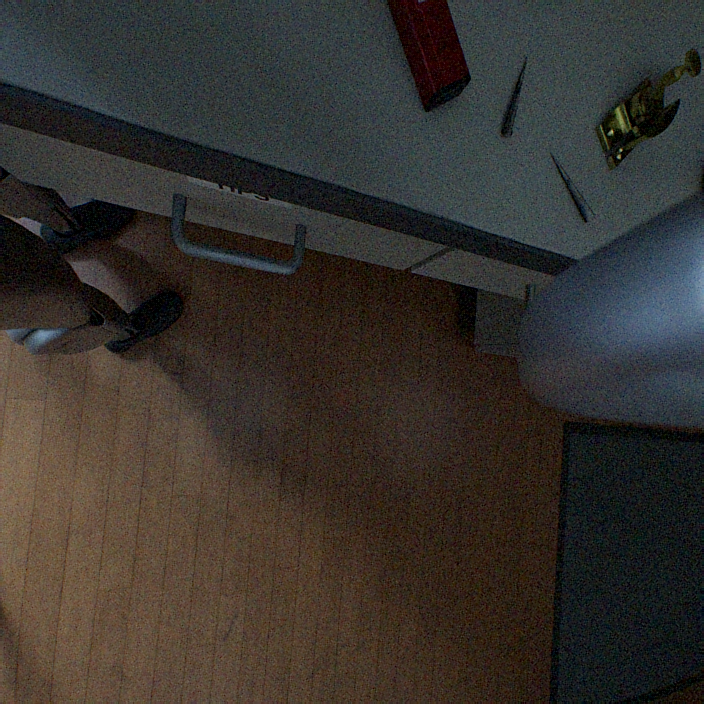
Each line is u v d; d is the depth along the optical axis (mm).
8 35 138
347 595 1040
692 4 289
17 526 780
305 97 178
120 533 844
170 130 157
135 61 153
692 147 287
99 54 149
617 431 1436
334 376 1027
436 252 326
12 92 139
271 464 965
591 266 51
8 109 148
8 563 775
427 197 203
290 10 176
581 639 1362
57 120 151
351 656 1045
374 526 1070
